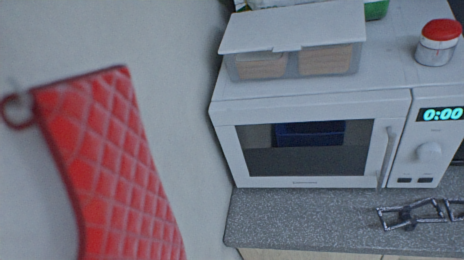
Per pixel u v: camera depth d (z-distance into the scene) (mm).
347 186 764
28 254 259
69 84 220
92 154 238
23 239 255
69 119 217
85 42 320
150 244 321
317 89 583
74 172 229
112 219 262
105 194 253
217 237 746
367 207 744
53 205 284
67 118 215
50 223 281
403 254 692
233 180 879
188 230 581
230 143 692
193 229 604
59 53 288
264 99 602
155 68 458
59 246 291
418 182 703
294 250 762
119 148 270
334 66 580
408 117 560
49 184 279
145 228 311
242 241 767
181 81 545
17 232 250
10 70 242
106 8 350
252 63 607
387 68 574
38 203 269
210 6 682
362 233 712
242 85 637
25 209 256
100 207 249
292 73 624
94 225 247
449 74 533
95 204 245
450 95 510
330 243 715
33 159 263
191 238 595
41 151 271
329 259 854
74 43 305
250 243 764
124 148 277
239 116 618
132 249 290
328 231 732
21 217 253
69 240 303
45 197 275
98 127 244
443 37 505
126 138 280
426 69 551
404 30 625
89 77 247
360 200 758
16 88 171
